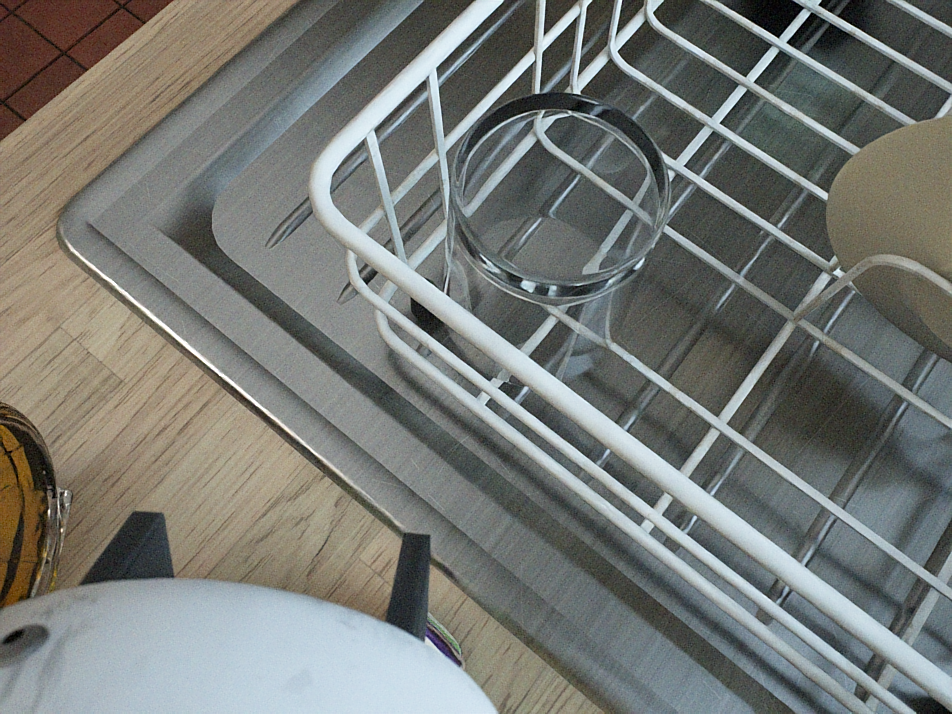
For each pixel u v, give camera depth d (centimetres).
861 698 29.0
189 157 35.4
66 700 6.6
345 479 30.6
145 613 7.6
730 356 33.6
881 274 27.8
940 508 31.6
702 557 23.2
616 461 31.9
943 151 22.0
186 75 37.2
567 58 38.4
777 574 18.4
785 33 36.8
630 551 30.7
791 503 31.5
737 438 29.8
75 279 33.5
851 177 25.7
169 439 31.3
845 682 29.3
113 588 8.1
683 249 35.3
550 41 29.6
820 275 32.6
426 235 35.2
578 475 31.6
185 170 35.2
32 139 35.8
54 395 31.8
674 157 36.9
